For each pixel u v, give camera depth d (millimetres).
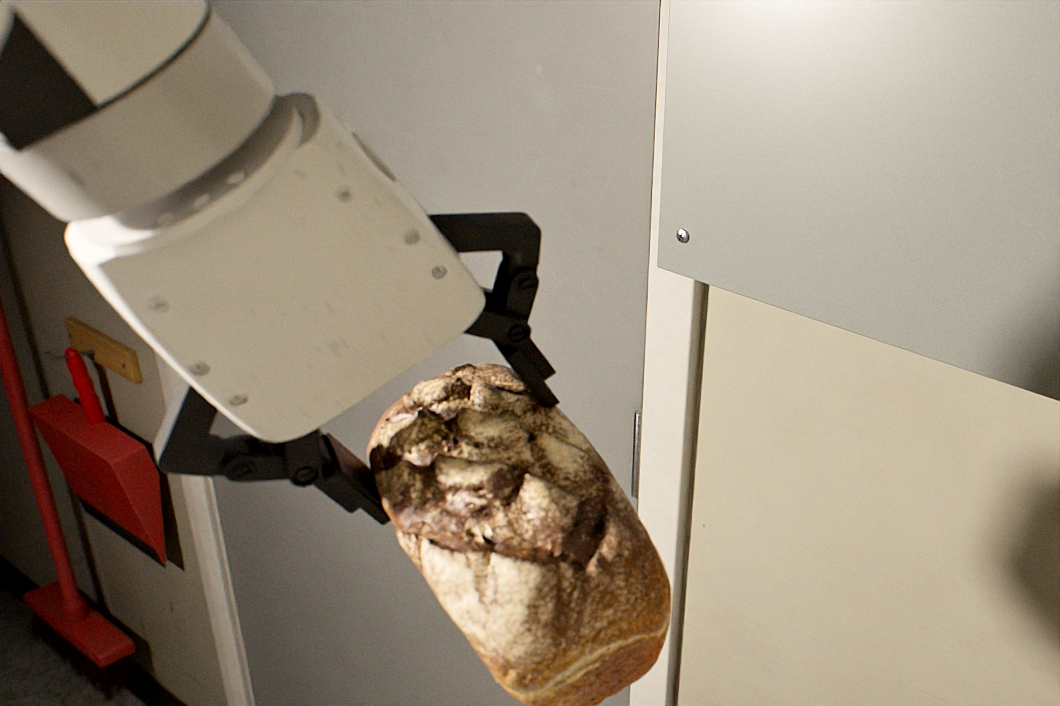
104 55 240
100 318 1330
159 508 1381
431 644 1148
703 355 762
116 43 241
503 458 386
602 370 832
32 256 1381
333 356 335
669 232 618
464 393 416
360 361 343
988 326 521
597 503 385
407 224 327
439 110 832
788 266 578
